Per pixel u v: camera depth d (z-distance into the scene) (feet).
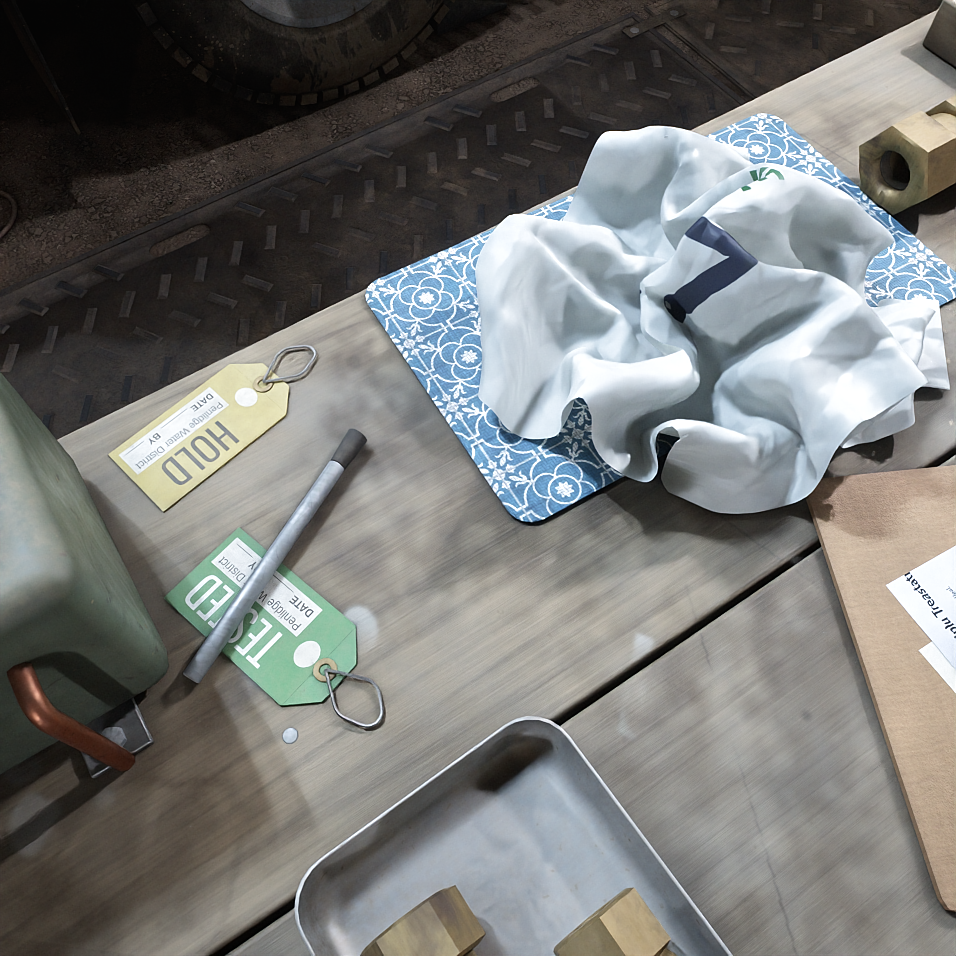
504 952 1.174
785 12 6.795
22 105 6.369
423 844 1.242
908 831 1.257
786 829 1.260
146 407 1.635
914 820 1.252
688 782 1.293
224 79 5.747
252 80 5.831
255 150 6.107
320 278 5.496
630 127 6.160
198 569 1.466
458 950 1.058
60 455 1.405
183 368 5.160
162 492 1.540
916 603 1.408
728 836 1.256
